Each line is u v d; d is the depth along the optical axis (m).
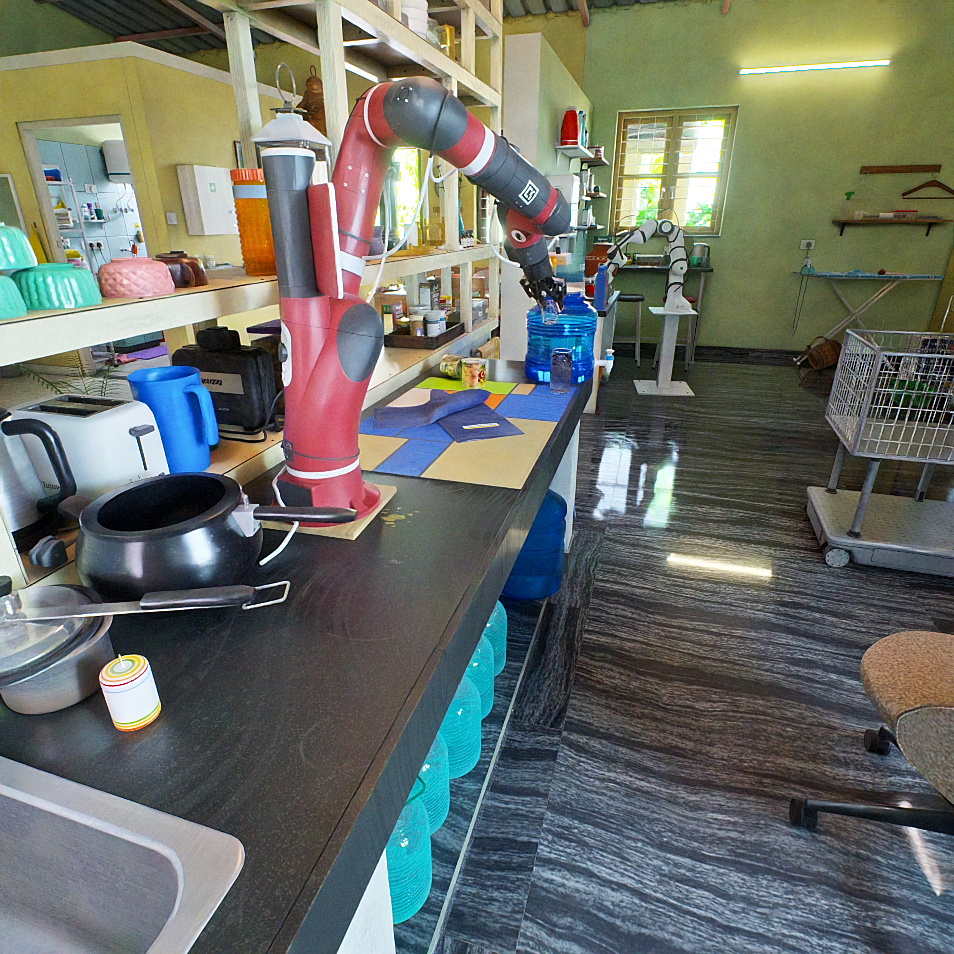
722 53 5.303
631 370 5.663
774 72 5.245
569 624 2.130
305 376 1.010
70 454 0.976
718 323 6.177
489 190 1.157
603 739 1.658
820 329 5.915
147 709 0.660
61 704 0.681
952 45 4.830
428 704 0.736
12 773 0.607
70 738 0.651
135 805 0.572
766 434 3.973
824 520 2.522
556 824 1.426
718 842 1.381
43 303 0.866
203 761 0.622
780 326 6.013
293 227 0.924
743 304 6.037
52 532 0.959
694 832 1.404
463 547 1.025
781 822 1.425
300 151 0.889
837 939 1.191
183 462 1.177
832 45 5.057
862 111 5.166
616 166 5.983
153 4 5.677
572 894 1.277
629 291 6.318
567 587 2.344
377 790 0.603
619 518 2.878
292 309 0.974
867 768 1.562
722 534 2.725
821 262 5.693
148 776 0.606
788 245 5.721
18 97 4.658
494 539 1.053
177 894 0.500
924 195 5.261
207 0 1.368
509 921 1.228
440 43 2.205
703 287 5.643
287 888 0.503
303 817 0.563
